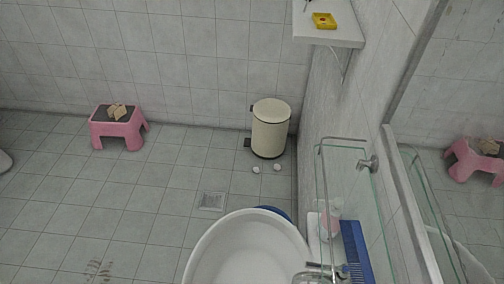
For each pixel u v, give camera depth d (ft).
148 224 5.783
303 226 5.266
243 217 2.941
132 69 6.768
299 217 5.848
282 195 6.417
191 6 5.664
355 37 2.798
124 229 5.683
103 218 5.820
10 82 7.308
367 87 2.592
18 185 6.249
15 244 5.359
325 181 1.991
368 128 2.472
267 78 6.656
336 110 3.654
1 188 6.174
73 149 7.033
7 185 6.234
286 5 5.513
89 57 6.631
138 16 5.881
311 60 6.259
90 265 5.175
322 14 3.050
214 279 2.838
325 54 4.746
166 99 7.302
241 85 6.843
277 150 6.940
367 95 2.573
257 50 6.200
